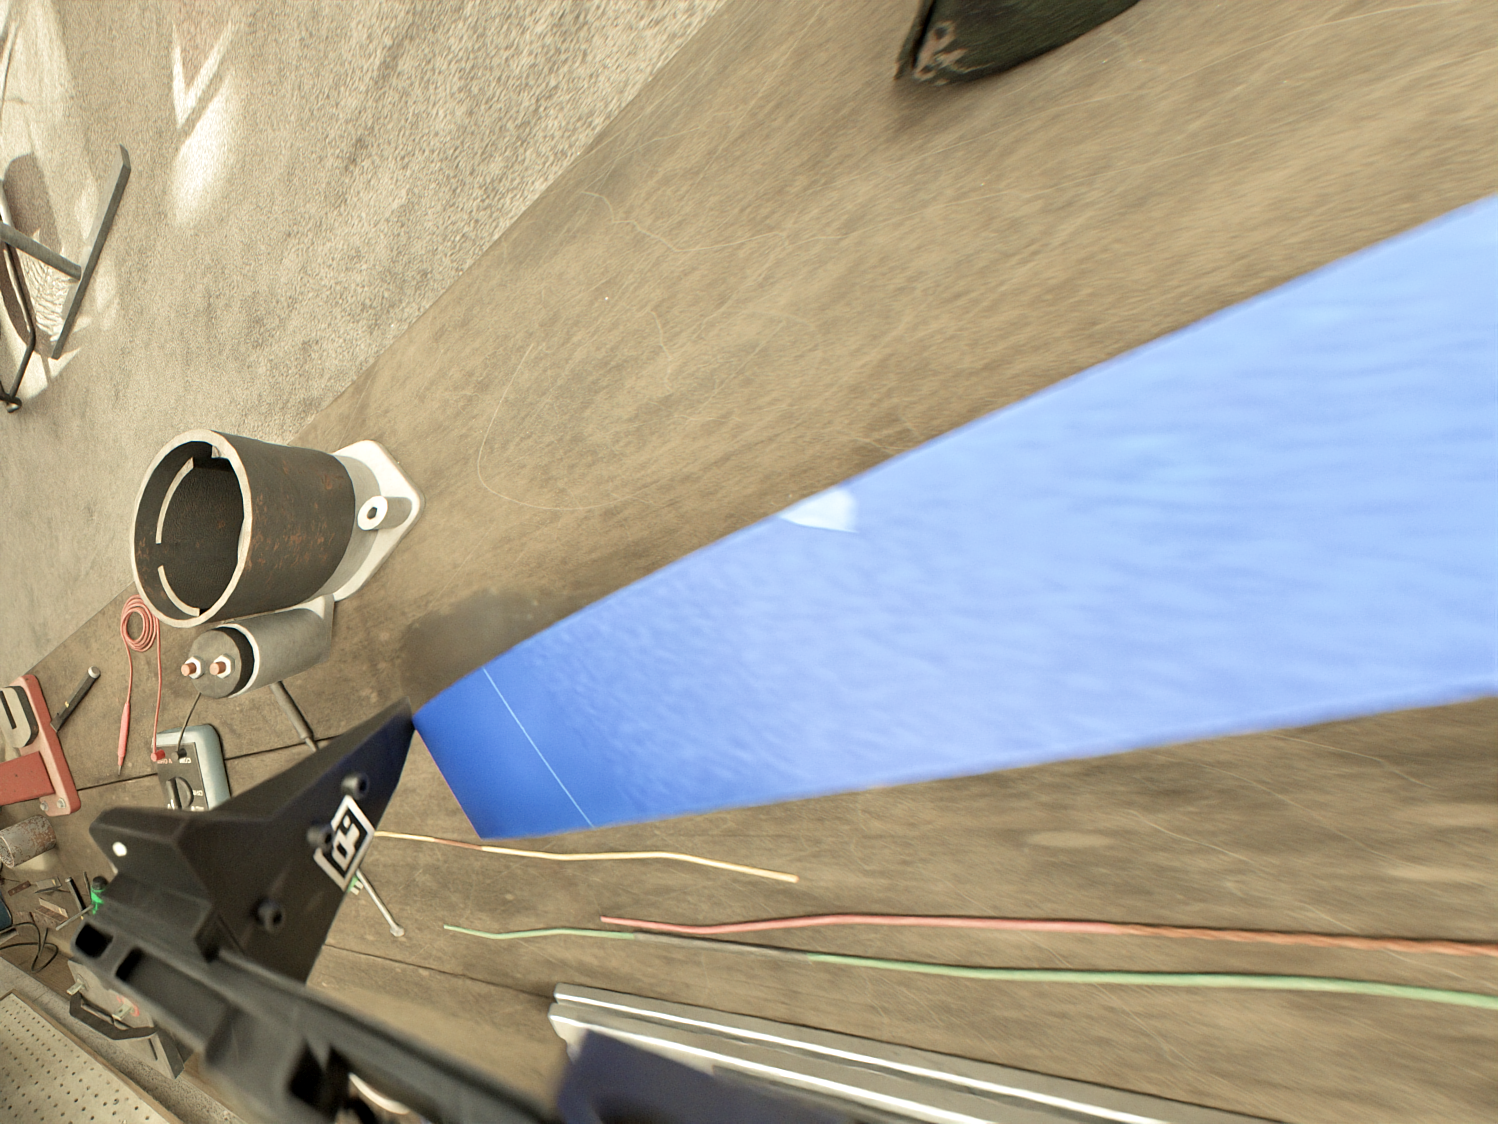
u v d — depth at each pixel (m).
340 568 0.295
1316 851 0.201
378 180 0.926
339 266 0.986
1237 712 0.050
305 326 1.047
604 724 0.069
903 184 0.199
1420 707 0.188
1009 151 0.192
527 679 0.076
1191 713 0.051
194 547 0.303
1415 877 0.197
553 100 0.795
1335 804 0.197
